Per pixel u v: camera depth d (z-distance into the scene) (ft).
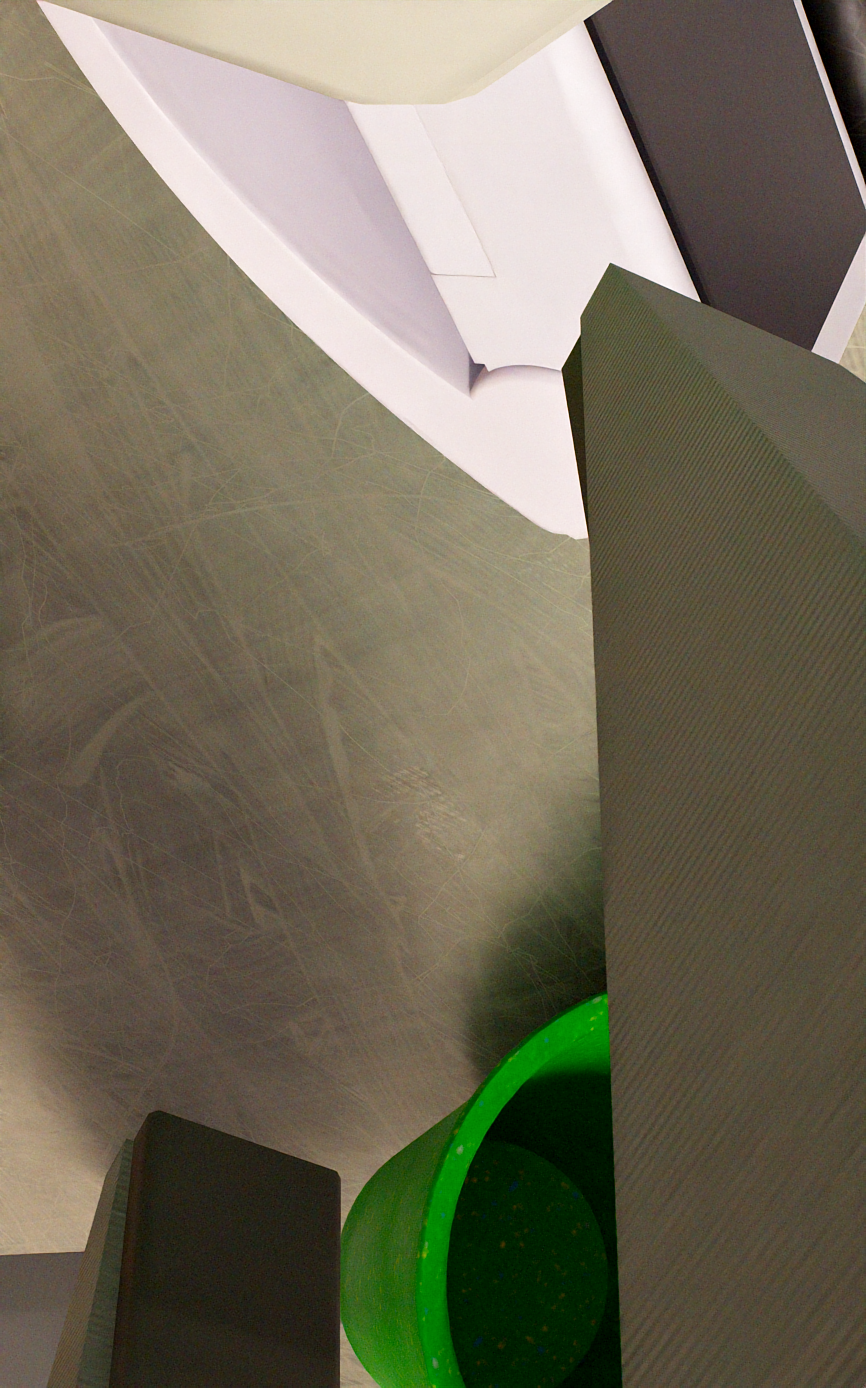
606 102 0.667
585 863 1.246
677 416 0.219
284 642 1.197
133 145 0.954
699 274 0.717
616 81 0.669
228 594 1.184
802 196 0.766
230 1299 0.303
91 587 1.231
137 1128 1.824
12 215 1.020
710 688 0.179
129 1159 0.325
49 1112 1.876
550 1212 1.530
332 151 0.771
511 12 0.437
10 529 1.219
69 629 1.274
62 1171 1.975
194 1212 0.312
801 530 0.175
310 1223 0.319
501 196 0.703
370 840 1.321
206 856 1.417
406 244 0.780
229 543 1.148
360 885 1.367
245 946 1.492
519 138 0.682
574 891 1.274
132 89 0.729
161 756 1.343
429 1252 1.175
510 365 0.761
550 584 1.070
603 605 0.216
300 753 1.277
